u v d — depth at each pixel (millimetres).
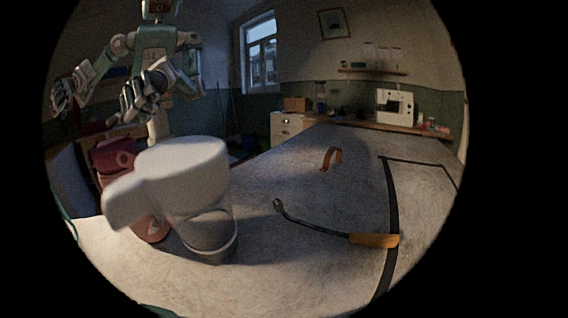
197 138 109
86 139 496
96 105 812
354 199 160
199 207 62
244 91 2582
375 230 82
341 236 97
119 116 84
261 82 2338
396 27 539
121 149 79
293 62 1682
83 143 472
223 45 2295
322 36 1274
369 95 1079
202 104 2173
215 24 2052
